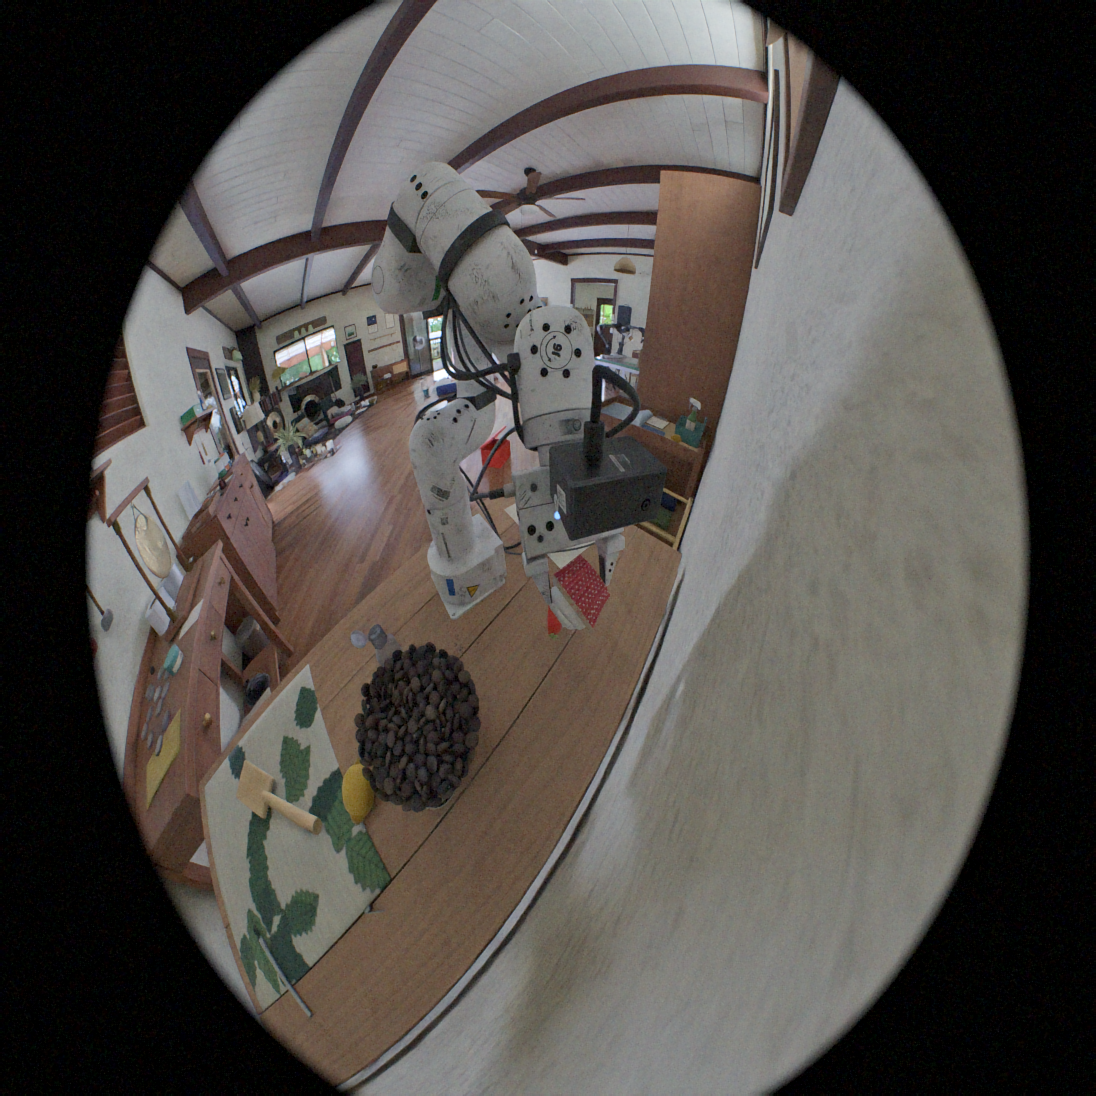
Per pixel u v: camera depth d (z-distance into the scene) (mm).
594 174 1425
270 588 1137
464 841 224
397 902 154
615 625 447
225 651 660
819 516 58
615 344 5209
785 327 133
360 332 4503
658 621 455
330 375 4302
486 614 448
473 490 219
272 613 1091
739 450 282
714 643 139
